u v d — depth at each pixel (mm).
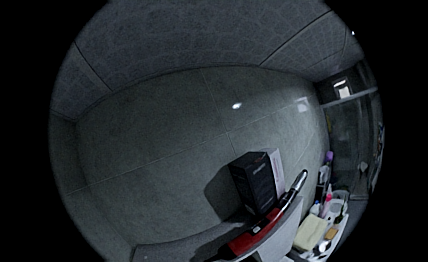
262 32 167
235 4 76
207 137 260
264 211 190
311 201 529
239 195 247
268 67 401
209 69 294
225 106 291
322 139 729
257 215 186
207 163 250
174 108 240
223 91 297
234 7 85
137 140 197
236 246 105
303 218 466
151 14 55
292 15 70
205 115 266
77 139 92
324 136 814
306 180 453
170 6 56
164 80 239
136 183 177
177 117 240
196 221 210
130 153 185
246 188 197
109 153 158
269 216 157
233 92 310
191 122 251
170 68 229
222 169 261
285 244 140
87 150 117
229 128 285
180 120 242
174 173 218
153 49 139
